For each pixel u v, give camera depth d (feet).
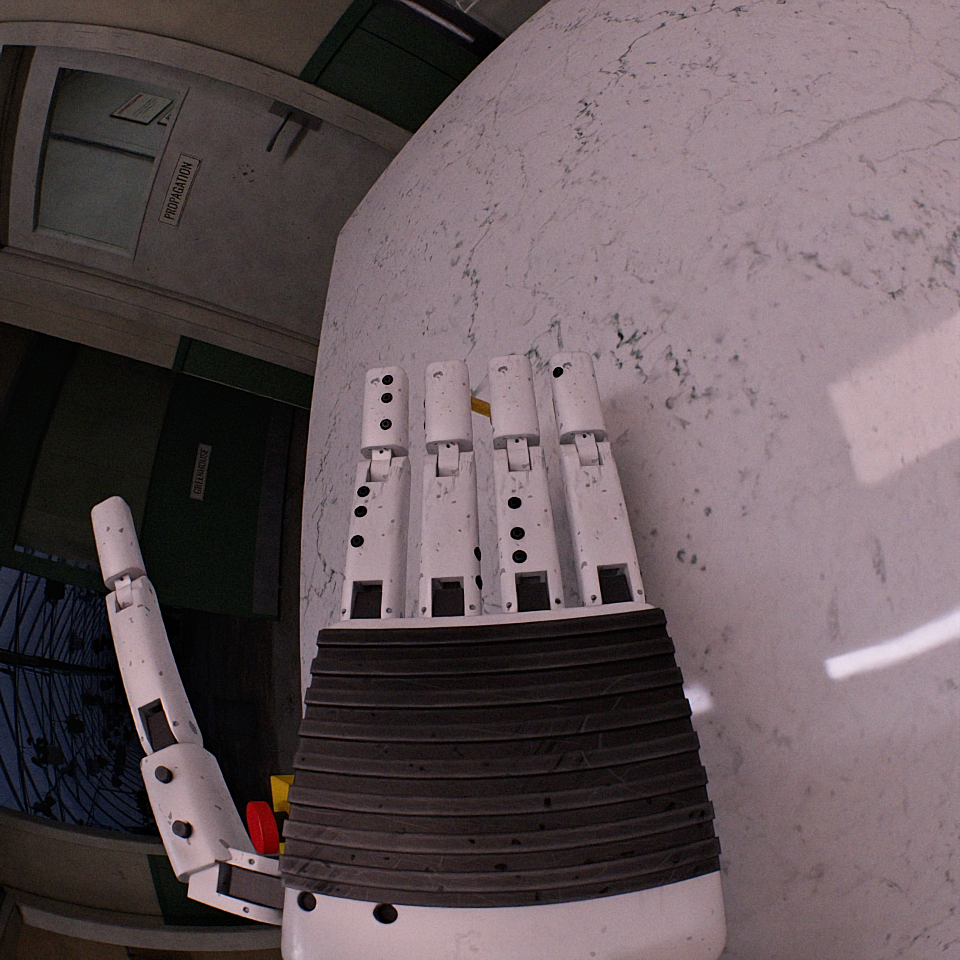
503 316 0.862
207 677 16.806
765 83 0.451
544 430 0.715
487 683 0.274
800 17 0.362
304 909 0.165
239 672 12.086
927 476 0.288
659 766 0.216
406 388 0.491
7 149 2.011
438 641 0.296
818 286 0.404
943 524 0.267
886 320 0.335
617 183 0.690
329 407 1.513
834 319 0.387
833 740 0.300
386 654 0.296
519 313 0.826
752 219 0.480
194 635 21.478
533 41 1.104
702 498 0.491
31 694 17.334
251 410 10.983
